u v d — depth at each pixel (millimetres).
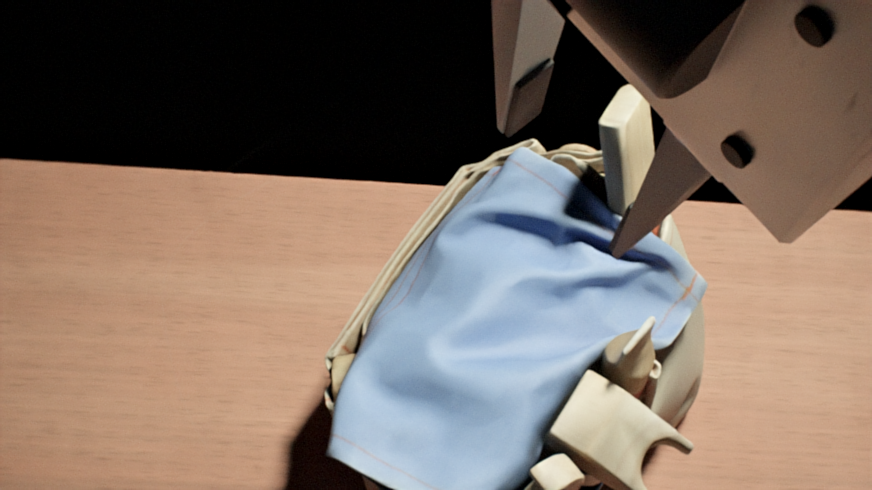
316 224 780
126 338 752
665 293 656
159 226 780
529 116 410
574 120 2064
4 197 788
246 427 731
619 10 245
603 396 601
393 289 670
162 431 730
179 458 724
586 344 636
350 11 2147
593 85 2090
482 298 630
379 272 768
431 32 1871
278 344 750
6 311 759
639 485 601
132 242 776
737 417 732
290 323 755
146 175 794
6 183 792
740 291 762
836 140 243
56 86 2093
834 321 755
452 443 607
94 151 2046
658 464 722
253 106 2077
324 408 735
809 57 234
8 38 2129
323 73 2100
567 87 2088
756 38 243
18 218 783
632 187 633
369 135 2055
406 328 634
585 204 646
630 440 601
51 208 785
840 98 234
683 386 692
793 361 745
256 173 2029
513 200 654
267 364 745
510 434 604
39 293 763
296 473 720
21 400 738
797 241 775
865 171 269
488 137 2053
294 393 739
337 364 683
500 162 706
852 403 735
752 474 719
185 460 723
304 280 766
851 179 262
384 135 2055
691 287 659
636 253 645
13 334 753
